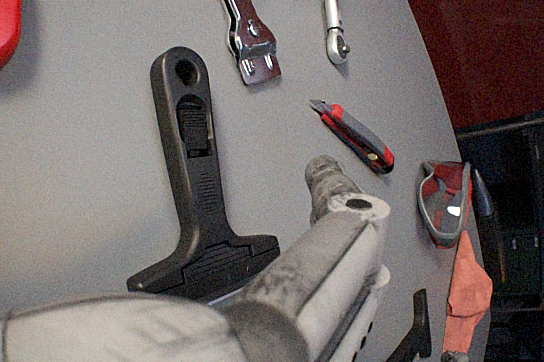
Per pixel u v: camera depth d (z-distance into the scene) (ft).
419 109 1.812
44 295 0.425
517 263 7.395
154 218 0.590
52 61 0.481
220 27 0.779
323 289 0.192
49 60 0.477
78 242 0.481
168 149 0.609
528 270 7.297
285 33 0.971
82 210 0.495
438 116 2.120
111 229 0.527
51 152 0.469
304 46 1.034
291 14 1.012
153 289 0.513
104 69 0.553
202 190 0.618
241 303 0.172
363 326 0.274
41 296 0.421
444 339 1.698
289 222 0.858
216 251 0.626
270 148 0.847
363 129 1.065
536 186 6.173
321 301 0.185
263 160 0.822
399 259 1.325
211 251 0.619
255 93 0.836
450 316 1.812
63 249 0.461
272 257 0.730
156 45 0.641
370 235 0.260
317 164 0.428
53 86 0.480
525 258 7.204
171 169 0.612
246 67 0.796
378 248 0.271
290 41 0.983
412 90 1.774
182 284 0.560
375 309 0.304
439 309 1.669
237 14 0.774
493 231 3.207
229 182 0.734
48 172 0.462
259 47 0.820
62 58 0.495
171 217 0.617
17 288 0.396
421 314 1.363
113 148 0.551
